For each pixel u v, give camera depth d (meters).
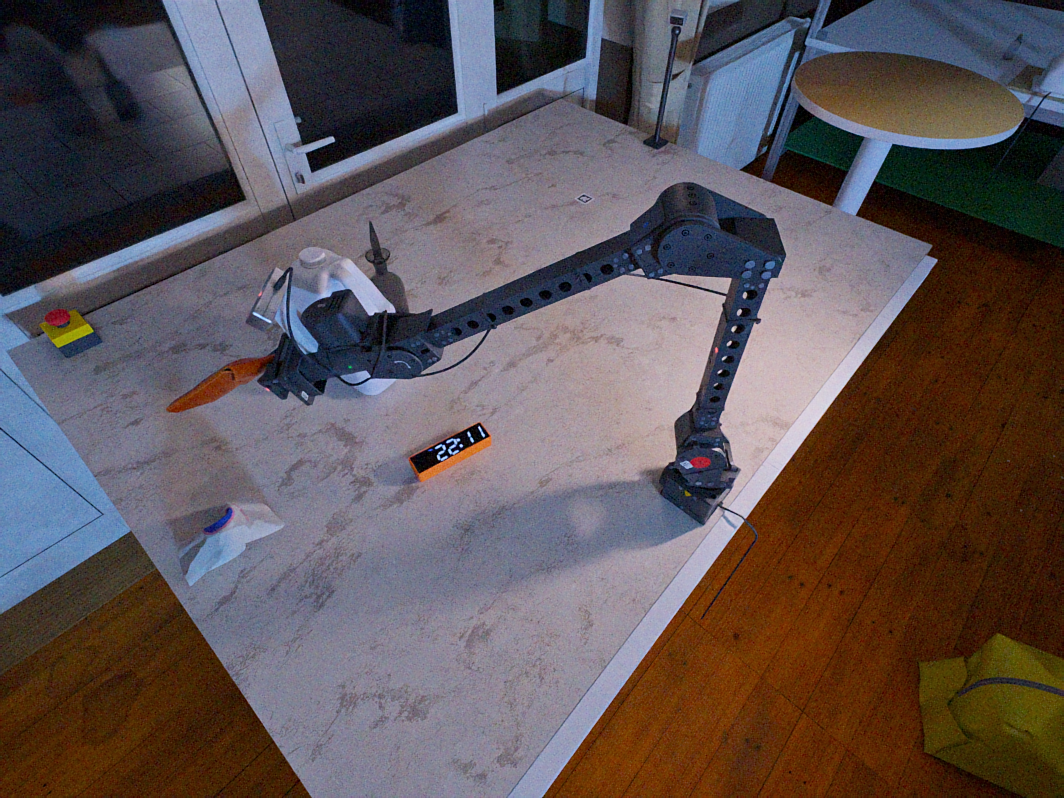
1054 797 1.365
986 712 1.360
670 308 1.323
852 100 1.591
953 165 3.130
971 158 3.183
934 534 1.939
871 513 1.986
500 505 0.977
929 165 3.127
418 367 0.752
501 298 0.691
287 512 0.962
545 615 0.857
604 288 1.366
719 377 0.757
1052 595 1.812
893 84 1.665
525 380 1.167
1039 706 1.304
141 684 1.599
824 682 1.630
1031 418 2.279
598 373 1.184
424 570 0.900
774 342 1.254
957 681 1.516
